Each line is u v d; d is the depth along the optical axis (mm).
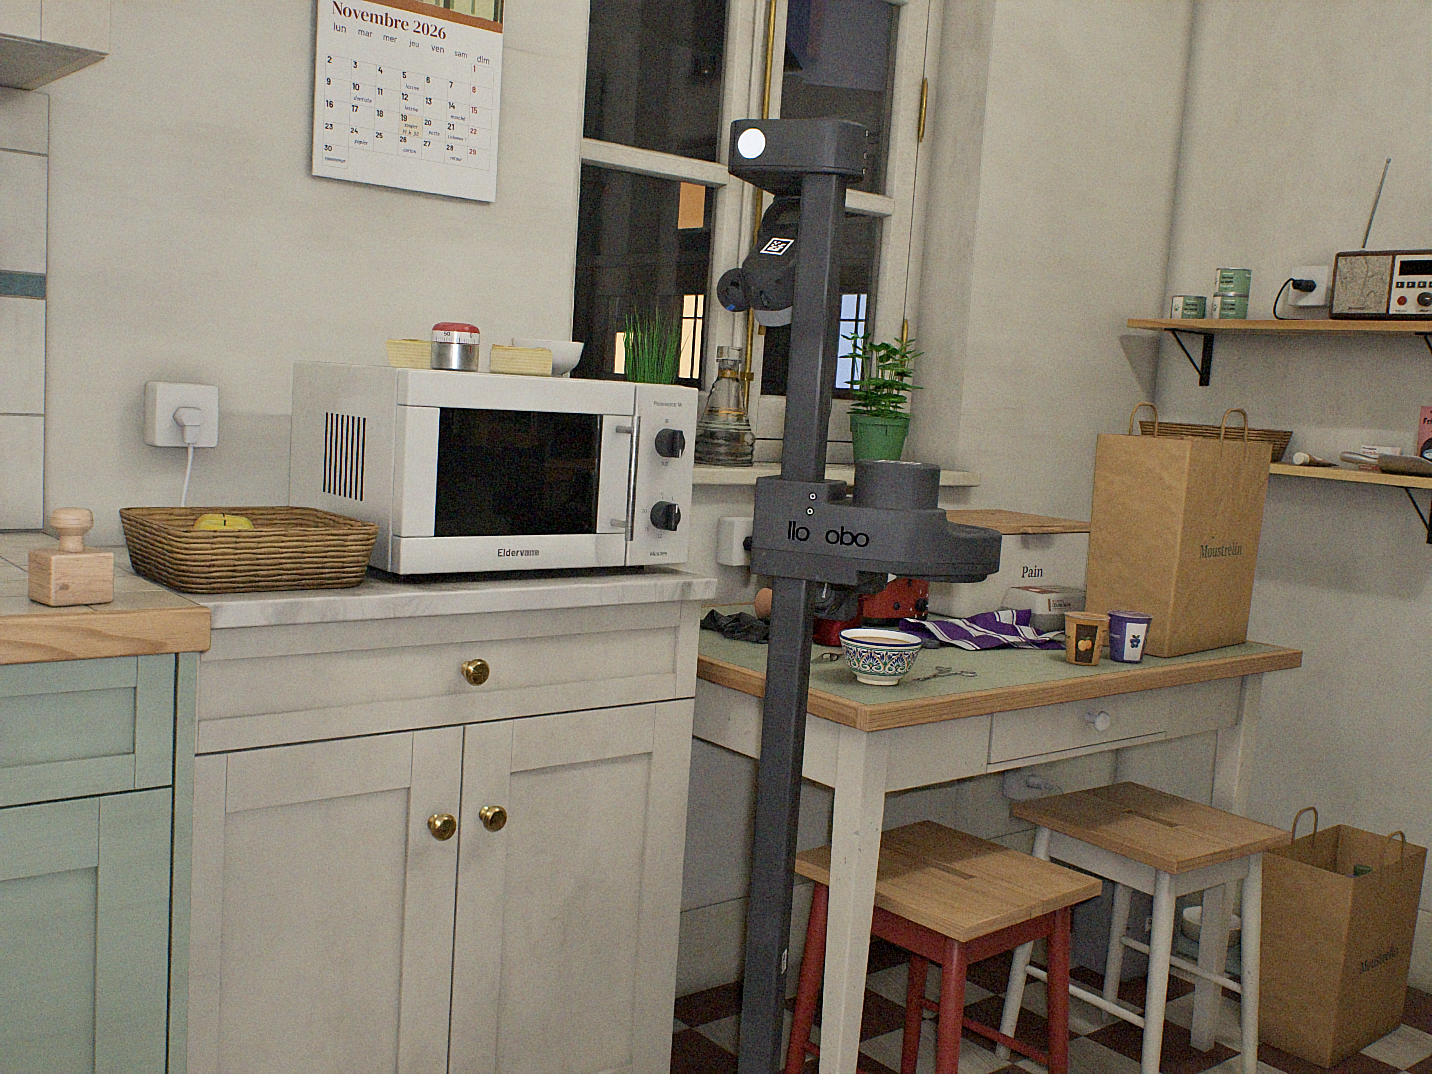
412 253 2139
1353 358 3032
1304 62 3103
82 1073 1409
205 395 1926
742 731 2090
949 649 2283
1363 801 3035
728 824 2706
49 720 1345
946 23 2977
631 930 2009
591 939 1965
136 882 1410
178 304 1931
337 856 1702
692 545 2560
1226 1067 2523
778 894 1442
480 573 1878
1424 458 2863
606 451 1893
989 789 3202
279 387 2036
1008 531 2630
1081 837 2340
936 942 1949
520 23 2204
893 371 3030
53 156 1808
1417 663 2941
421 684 1743
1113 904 2635
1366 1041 2636
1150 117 3256
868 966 2860
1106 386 3283
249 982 1651
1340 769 3073
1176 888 2252
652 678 1963
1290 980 2583
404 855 1760
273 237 2002
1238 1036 2652
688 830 2643
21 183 1783
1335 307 2910
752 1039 1465
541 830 1887
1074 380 3204
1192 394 3331
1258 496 2493
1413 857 2656
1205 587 2395
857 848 1898
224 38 1924
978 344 2981
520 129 2228
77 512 1353
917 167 2996
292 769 1642
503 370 1890
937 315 3012
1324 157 3072
